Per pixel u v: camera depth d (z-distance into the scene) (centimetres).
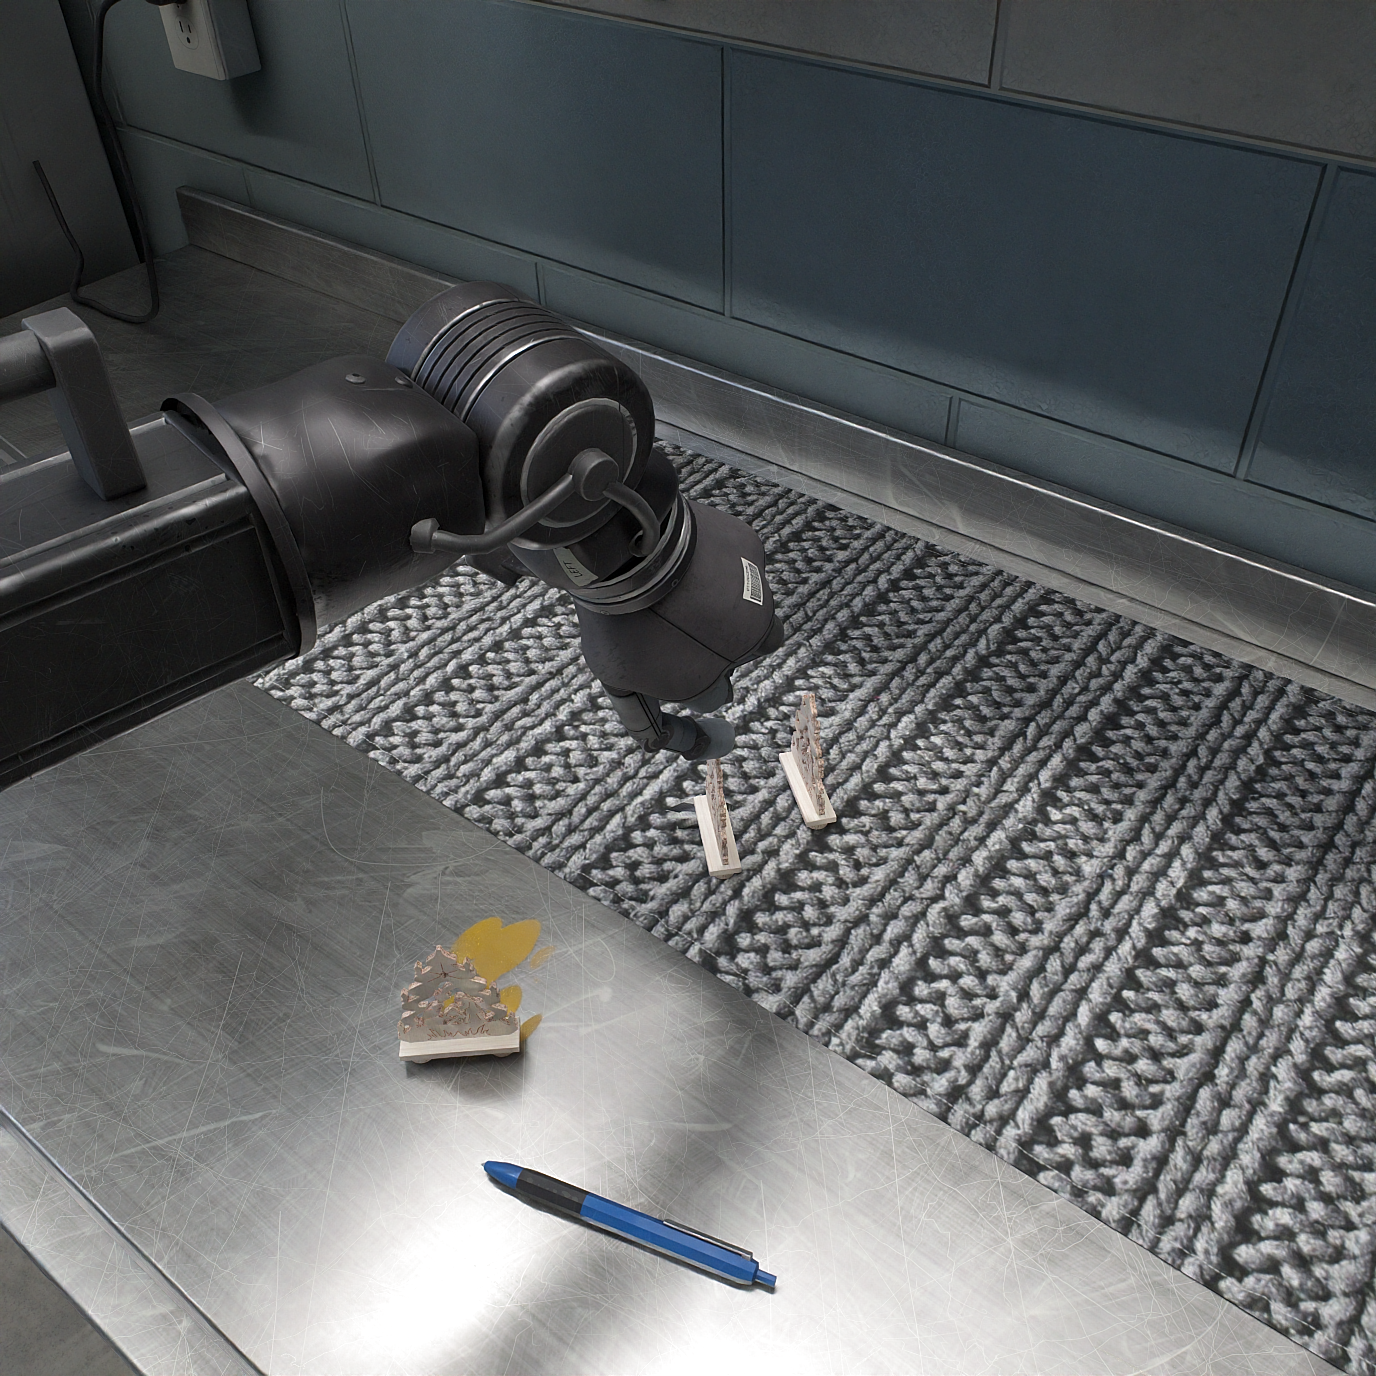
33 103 129.1
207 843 74.0
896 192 85.5
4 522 34.0
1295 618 82.2
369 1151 59.4
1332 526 79.3
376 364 40.6
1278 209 71.5
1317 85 67.1
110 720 35.8
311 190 124.3
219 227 134.3
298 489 36.1
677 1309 53.8
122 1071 62.9
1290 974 65.5
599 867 71.9
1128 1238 55.6
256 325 124.3
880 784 76.2
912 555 93.4
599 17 92.8
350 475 37.0
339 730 80.8
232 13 114.0
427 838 73.9
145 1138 60.2
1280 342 75.3
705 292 100.5
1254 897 69.3
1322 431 76.6
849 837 73.1
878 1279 54.5
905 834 73.2
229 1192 58.1
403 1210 57.3
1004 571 91.7
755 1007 64.8
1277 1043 62.5
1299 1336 52.3
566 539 43.5
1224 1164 57.9
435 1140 59.8
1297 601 81.4
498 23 98.9
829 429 97.7
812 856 72.1
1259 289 74.4
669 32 89.8
